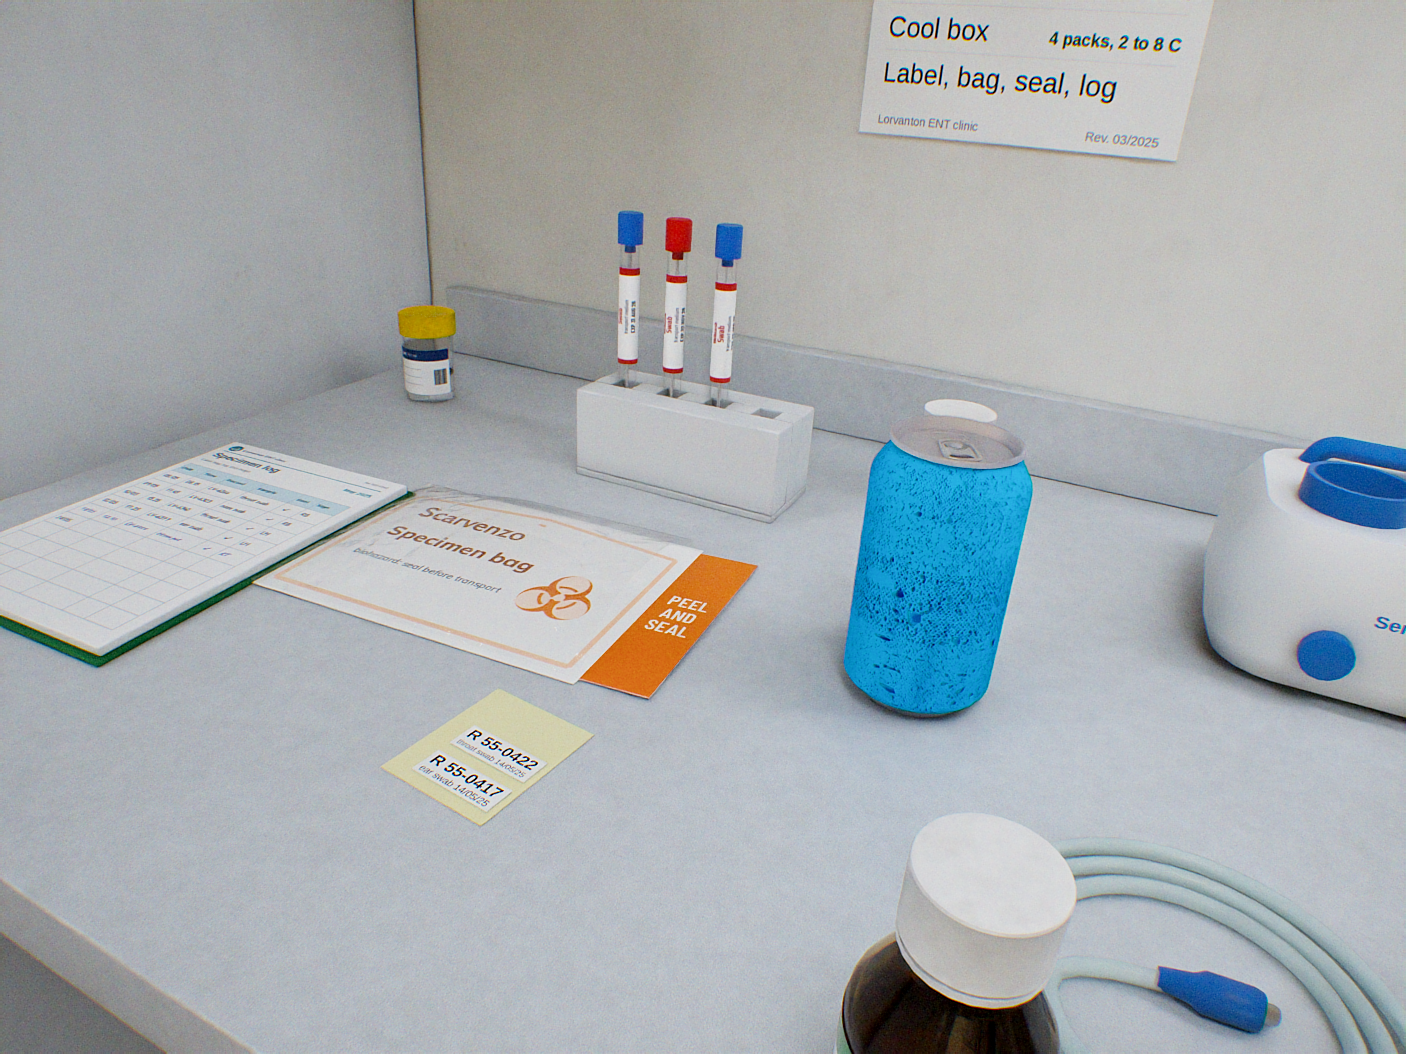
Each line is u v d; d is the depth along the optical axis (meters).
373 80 0.769
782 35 0.664
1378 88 0.523
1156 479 0.642
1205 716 0.425
